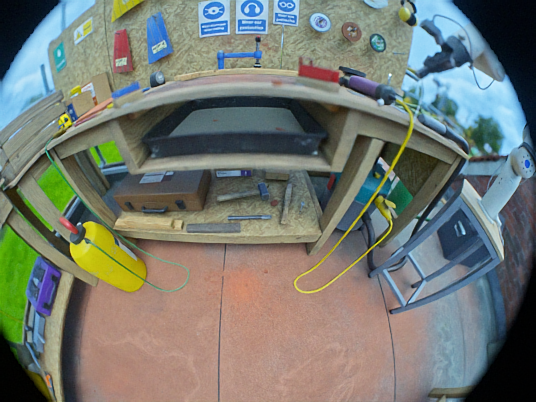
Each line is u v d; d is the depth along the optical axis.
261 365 0.500
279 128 0.524
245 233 0.686
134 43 0.408
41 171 0.257
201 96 0.249
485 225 0.154
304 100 0.548
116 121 0.264
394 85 0.582
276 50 0.553
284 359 0.517
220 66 0.556
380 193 0.641
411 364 0.339
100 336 0.444
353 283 0.750
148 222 0.645
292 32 0.472
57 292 0.365
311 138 0.378
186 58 0.554
